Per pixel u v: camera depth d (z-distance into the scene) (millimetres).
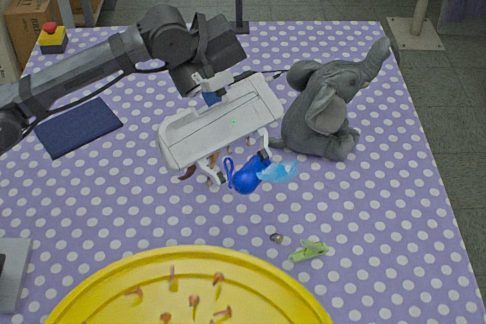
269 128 1265
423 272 988
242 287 560
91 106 1311
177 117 753
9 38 1967
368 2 3061
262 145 806
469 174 2123
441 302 942
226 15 2958
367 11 2990
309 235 1052
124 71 733
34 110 727
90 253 1026
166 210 1099
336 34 1540
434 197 1114
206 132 770
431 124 2331
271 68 1426
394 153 1205
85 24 2583
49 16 1921
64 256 1020
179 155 753
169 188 1140
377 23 1583
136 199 1119
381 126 1267
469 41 2793
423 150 1211
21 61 2025
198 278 569
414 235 1048
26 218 1085
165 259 578
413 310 933
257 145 1226
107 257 1020
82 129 1254
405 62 2650
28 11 1869
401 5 3044
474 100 2447
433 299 947
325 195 1122
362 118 1287
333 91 1064
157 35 700
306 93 1122
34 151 1220
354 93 1099
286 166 787
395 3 3059
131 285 555
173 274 558
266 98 805
